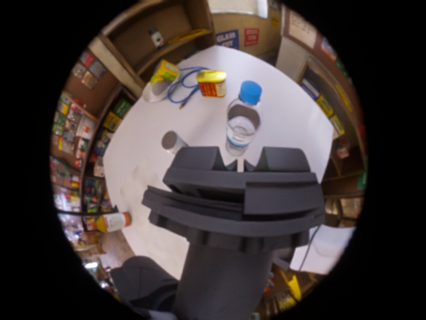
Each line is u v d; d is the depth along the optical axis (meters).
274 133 0.270
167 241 0.255
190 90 0.370
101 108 0.488
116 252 1.043
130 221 0.284
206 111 0.329
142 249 0.261
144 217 0.288
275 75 0.318
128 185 0.331
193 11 0.209
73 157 0.328
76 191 0.362
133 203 0.309
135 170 0.337
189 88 0.375
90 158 0.578
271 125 0.277
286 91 0.291
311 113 0.249
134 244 0.271
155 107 0.392
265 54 1.151
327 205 0.506
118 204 0.329
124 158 0.371
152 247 0.256
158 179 0.307
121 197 0.332
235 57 0.388
